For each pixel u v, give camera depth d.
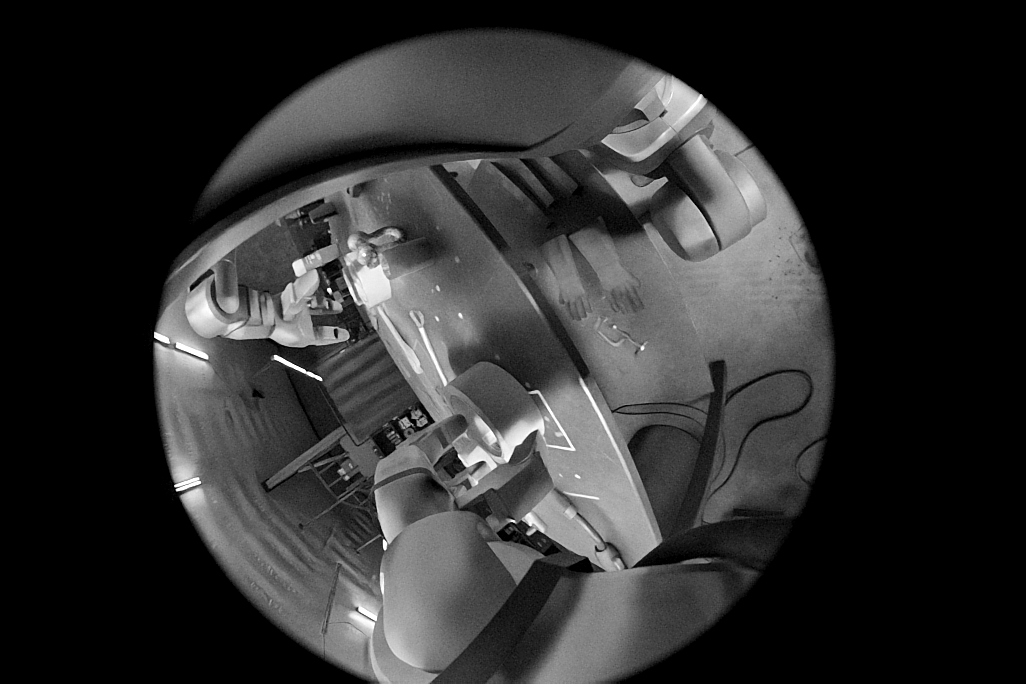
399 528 0.070
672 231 0.147
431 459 0.157
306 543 3.035
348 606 2.378
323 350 8.930
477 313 0.192
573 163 0.495
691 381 0.592
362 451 4.542
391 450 4.875
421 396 0.711
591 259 0.652
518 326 0.161
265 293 0.175
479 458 0.454
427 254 0.186
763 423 0.497
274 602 1.112
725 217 0.098
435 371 0.409
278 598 1.240
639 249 0.528
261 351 5.980
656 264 0.514
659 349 0.646
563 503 0.257
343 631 1.644
